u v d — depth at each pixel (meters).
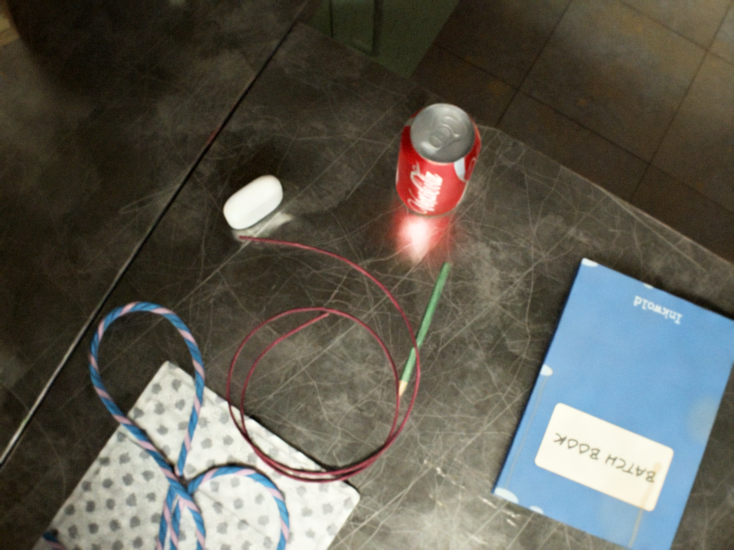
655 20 1.767
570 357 0.731
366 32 1.141
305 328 0.754
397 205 0.778
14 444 0.736
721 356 0.732
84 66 0.807
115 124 0.794
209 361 0.748
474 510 0.722
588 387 0.726
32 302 0.758
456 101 1.723
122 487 0.720
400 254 0.768
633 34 1.759
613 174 1.692
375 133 0.793
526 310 0.758
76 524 0.713
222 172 0.784
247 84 0.803
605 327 0.737
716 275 0.766
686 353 0.732
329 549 0.715
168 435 0.730
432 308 0.752
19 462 0.728
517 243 0.771
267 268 0.765
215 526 0.714
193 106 0.798
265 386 0.743
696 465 0.712
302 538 0.712
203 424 0.732
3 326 0.753
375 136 0.792
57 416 0.737
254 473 0.716
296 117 0.796
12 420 0.736
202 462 0.725
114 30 0.815
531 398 0.724
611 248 0.771
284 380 0.744
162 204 0.778
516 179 0.784
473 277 0.764
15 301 0.758
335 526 0.714
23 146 0.789
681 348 0.733
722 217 1.675
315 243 0.770
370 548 0.715
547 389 0.726
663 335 0.736
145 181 0.782
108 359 0.747
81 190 0.780
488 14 1.766
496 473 0.728
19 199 0.778
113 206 0.777
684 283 0.764
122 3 0.821
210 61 0.808
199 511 0.709
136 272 0.764
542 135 1.709
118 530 0.712
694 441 0.716
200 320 0.755
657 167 1.696
